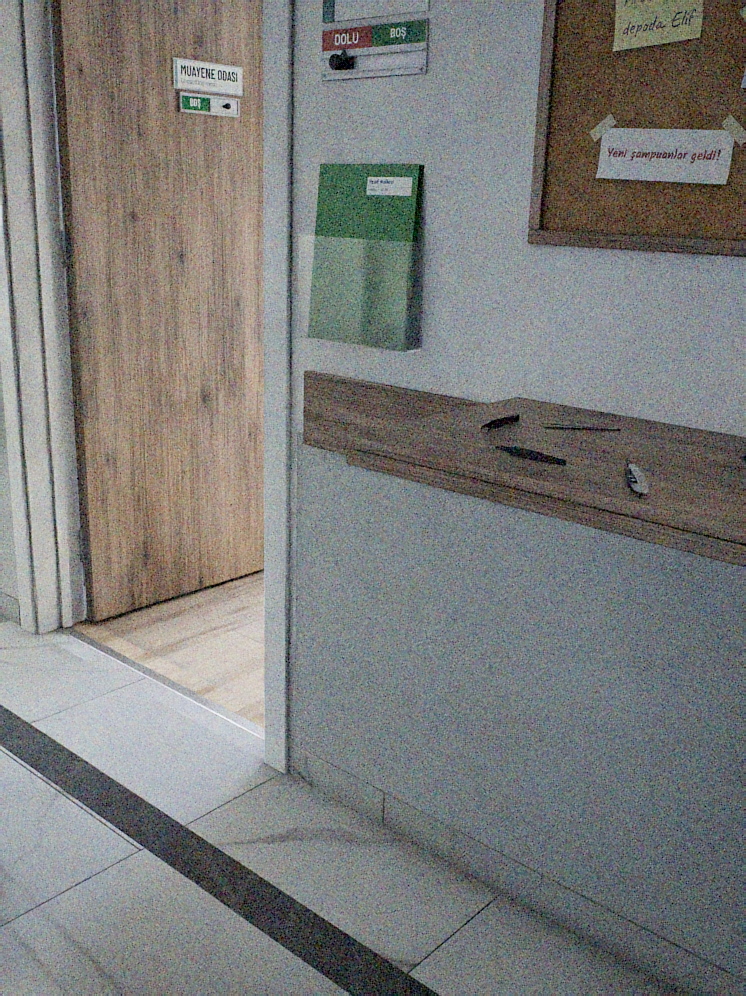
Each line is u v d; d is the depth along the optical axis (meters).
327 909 1.839
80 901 1.840
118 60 2.671
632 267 1.483
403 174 1.716
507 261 1.624
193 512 3.195
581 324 1.558
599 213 1.491
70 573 2.966
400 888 1.901
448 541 1.822
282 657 2.185
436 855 1.997
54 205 2.679
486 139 1.605
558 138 1.512
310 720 2.184
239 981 1.664
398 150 1.725
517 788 1.829
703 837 1.592
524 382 1.648
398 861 1.978
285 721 2.225
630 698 1.631
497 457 1.261
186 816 2.100
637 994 1.663
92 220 2.717
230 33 2.907
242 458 3.297
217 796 2.173
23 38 2.519
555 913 1.820
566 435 1.393
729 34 1.319
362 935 1.777
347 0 1.727
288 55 1.832
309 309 1.942
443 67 1.632
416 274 1.752
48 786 2.190
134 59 2.704
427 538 1.855
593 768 1.708
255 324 3.213
